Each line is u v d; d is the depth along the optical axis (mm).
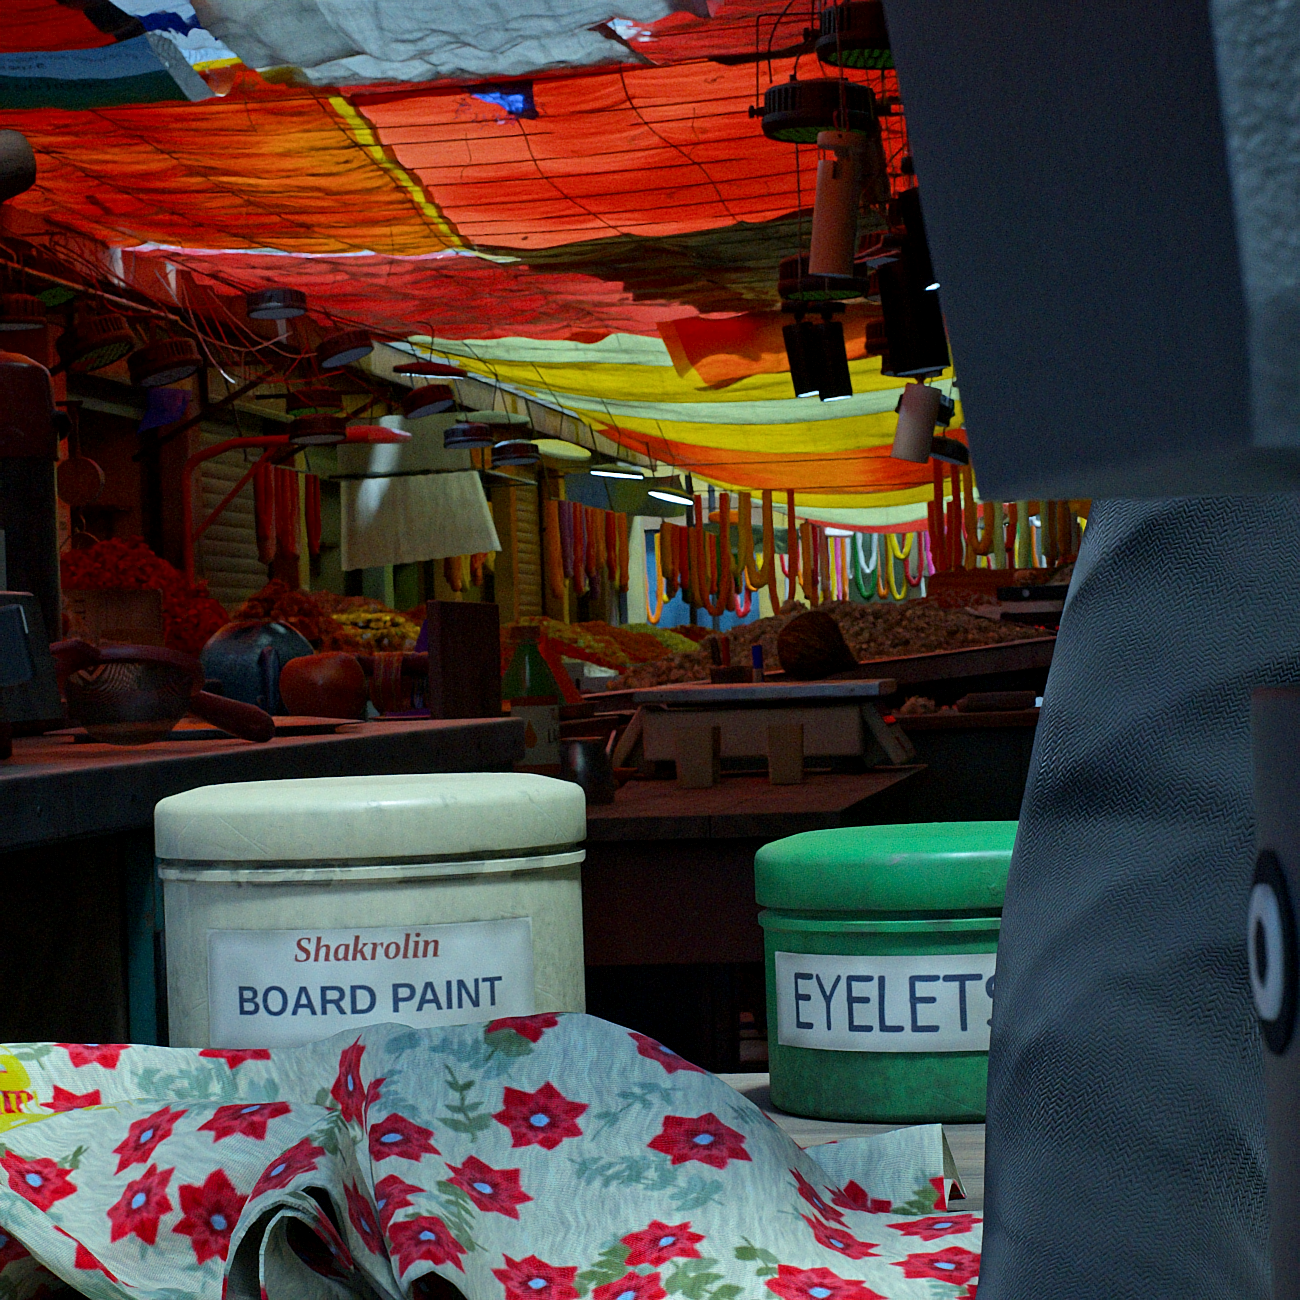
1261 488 163
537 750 4229
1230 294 131
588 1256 557
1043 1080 475
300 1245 559
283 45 9690
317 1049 651
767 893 830
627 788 4883
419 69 10767
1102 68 146
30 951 1943
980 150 165
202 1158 569
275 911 813
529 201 14243
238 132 12102
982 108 164
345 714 2846
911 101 178
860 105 9224
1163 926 477
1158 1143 465
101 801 1826
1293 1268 152
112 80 10366
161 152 12705
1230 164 130
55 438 2988
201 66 10787
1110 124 145
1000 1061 489
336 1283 543
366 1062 627
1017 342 160
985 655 7668
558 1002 834
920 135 176
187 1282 564
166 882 843
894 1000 803
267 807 812
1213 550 496
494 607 4352
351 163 12856
